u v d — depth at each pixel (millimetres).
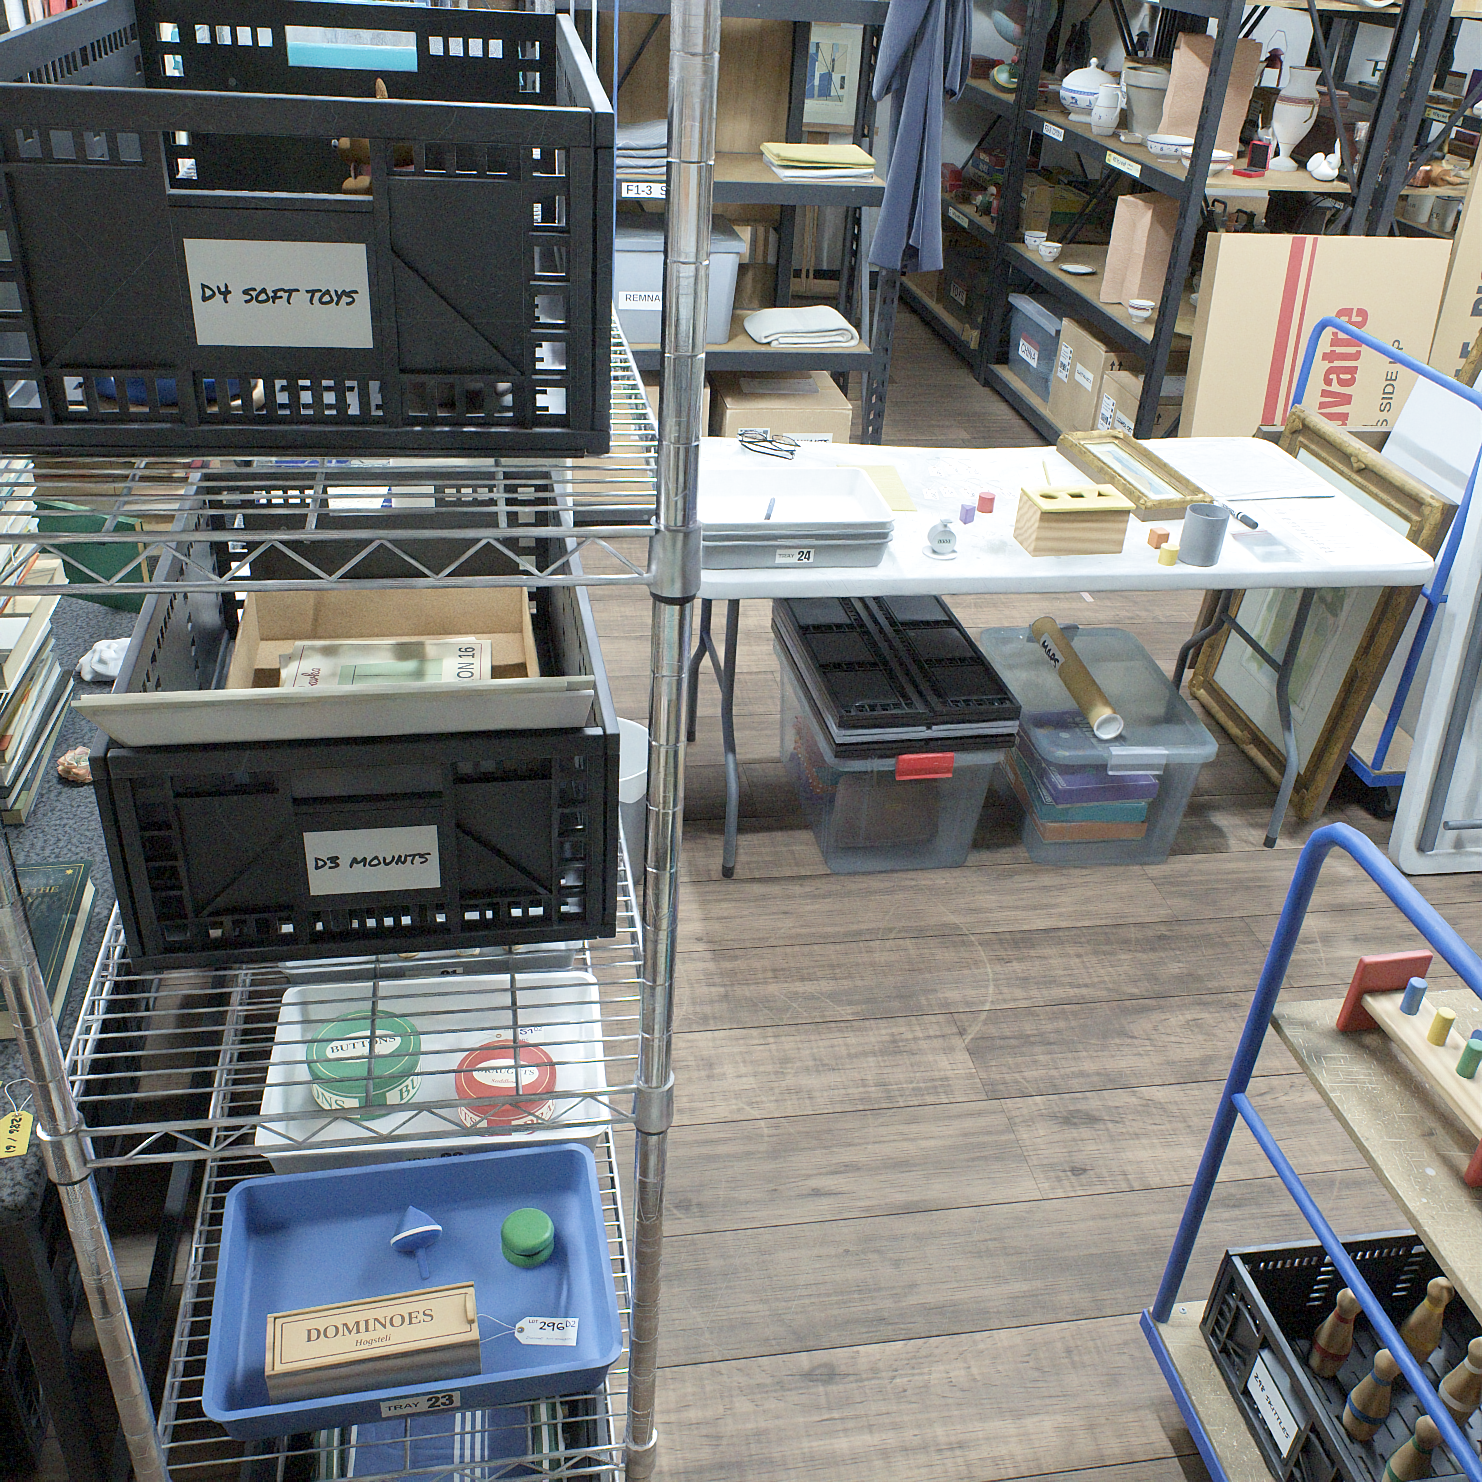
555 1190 1544
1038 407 5645
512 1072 1623
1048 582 2704
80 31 1074
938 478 3087
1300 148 4971
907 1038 2668
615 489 4513
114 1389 1153
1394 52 4272
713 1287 2174
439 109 793
